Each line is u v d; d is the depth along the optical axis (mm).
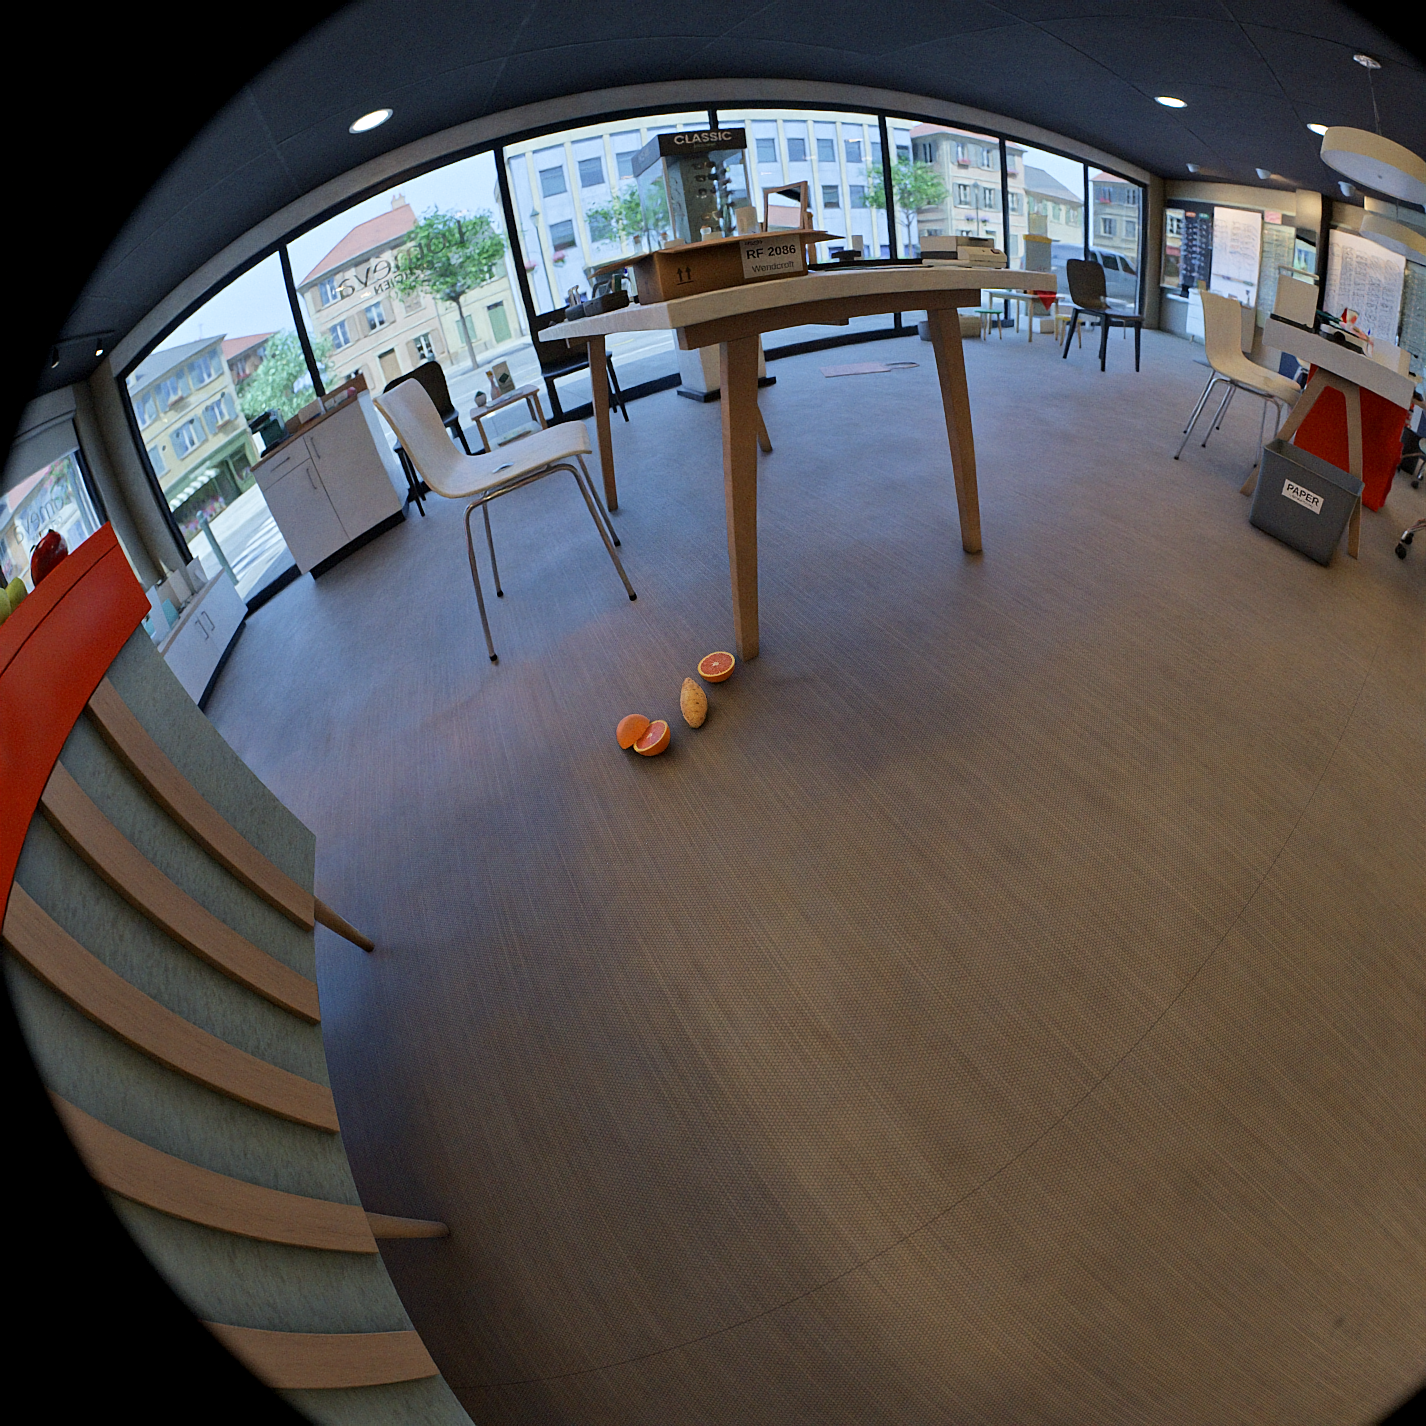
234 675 1652
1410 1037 465
